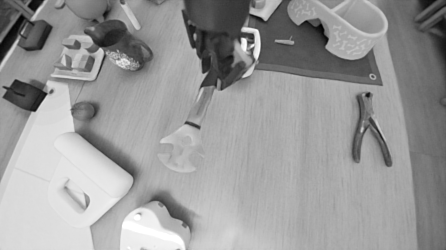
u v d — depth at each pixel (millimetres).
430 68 1107
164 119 397
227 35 150
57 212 318
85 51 455
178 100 411
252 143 372
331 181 340
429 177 878
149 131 389
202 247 313
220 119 392
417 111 1007
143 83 430
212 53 184
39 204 344
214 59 189
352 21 445
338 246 302
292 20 476
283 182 344
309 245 306
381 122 375
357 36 369
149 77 435
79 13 444
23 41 458
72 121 404
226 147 371
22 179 363
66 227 329
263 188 342
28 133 399
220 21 129
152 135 386
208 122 391
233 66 172
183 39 471
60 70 445
